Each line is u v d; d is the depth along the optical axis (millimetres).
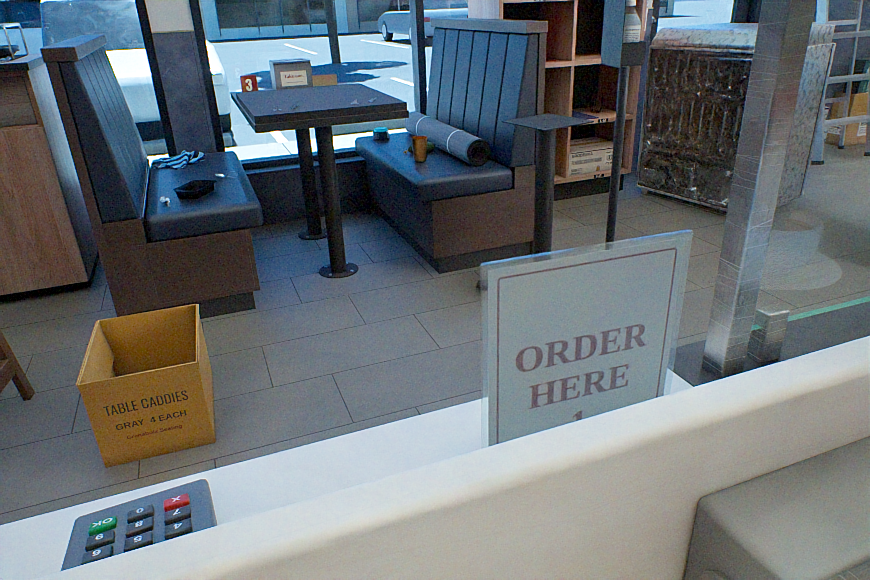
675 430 223
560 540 222
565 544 224
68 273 2834
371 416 1957
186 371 1747
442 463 209
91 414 1704
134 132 3047
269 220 3682
